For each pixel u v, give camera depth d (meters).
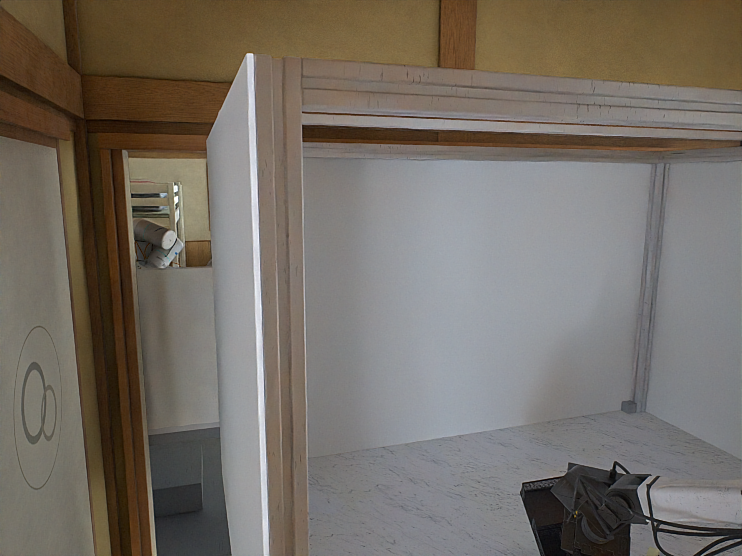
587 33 2.060
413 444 1.760
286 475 0.534
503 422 1.874
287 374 0.517
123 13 1.604
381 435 1.733
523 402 1.886
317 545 1.270
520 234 1.769
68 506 1.184
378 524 1.348
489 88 0.527
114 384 1.773
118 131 1.646
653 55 2.162
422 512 1.398
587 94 0.561
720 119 0.617
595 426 1.894
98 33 1.594
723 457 1.684
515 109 0.535
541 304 1.841
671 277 1.879
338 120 1.002
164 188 6.245
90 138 1.633
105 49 1.606
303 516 0.537
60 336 1.188
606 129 1.188
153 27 1.633
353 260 1.606
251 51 1.724
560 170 1.776
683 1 2.160
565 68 2.058
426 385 1.754
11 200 0.924
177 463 2.683
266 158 0.468
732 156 1.605
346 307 1.624
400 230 1.636
